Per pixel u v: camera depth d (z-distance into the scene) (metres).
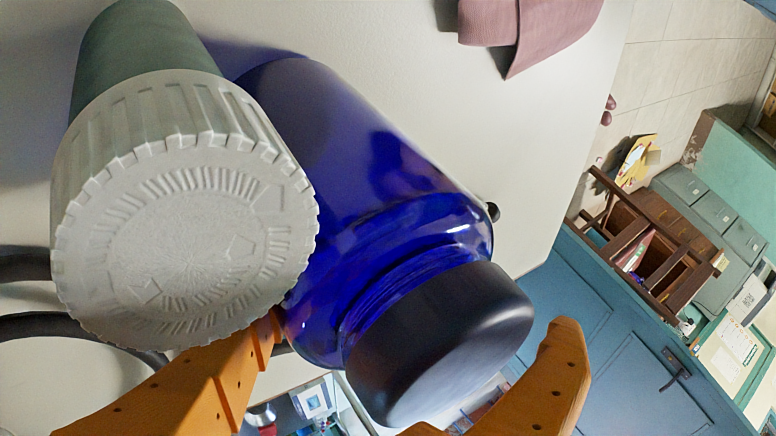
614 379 1.794
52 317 0.121
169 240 0.052
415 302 0.080
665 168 2.933
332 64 0.144
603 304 1.752
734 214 2.622
